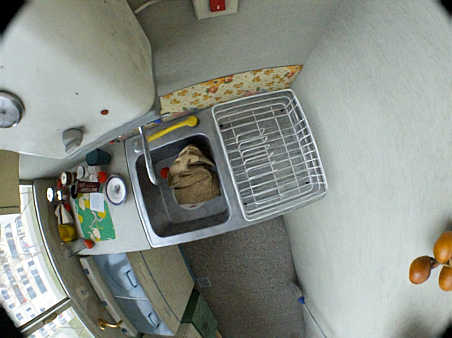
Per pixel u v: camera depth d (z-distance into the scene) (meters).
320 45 0.323
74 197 0.535
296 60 0.417
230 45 0.310
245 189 0.574
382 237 0.290
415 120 0.151
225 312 1.338
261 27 0.264
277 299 1.354
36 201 0.401
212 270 1.384
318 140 0.549
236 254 1.398
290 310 1.337
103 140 0.224
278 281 1.374
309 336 1.131
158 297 0.703
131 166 0.596
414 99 0.137
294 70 0.473
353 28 0.188
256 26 0.259
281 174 0.603
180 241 0.574
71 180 0.531
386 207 0.276
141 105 0.181
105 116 0.158
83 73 0.081
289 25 0.261
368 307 0.296
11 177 0.096
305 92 0.516
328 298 0.662
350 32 0.203
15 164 0.111
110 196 0.568
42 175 0.454
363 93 0.267
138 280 0.630
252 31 0.274
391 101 0.196
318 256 0.775
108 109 0.148
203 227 0.596
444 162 0.098
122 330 0.505
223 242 1.407
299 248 1.124
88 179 0.588
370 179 0.327
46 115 0.086
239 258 1.395
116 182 0.579
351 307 0.411
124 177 0.591
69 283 0.410
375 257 0.314
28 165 0.302
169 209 0.754
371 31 0.150
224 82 0.467
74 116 0.121
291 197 0.570
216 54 0.332
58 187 0.547
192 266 1.385
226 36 0.277
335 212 0.543
